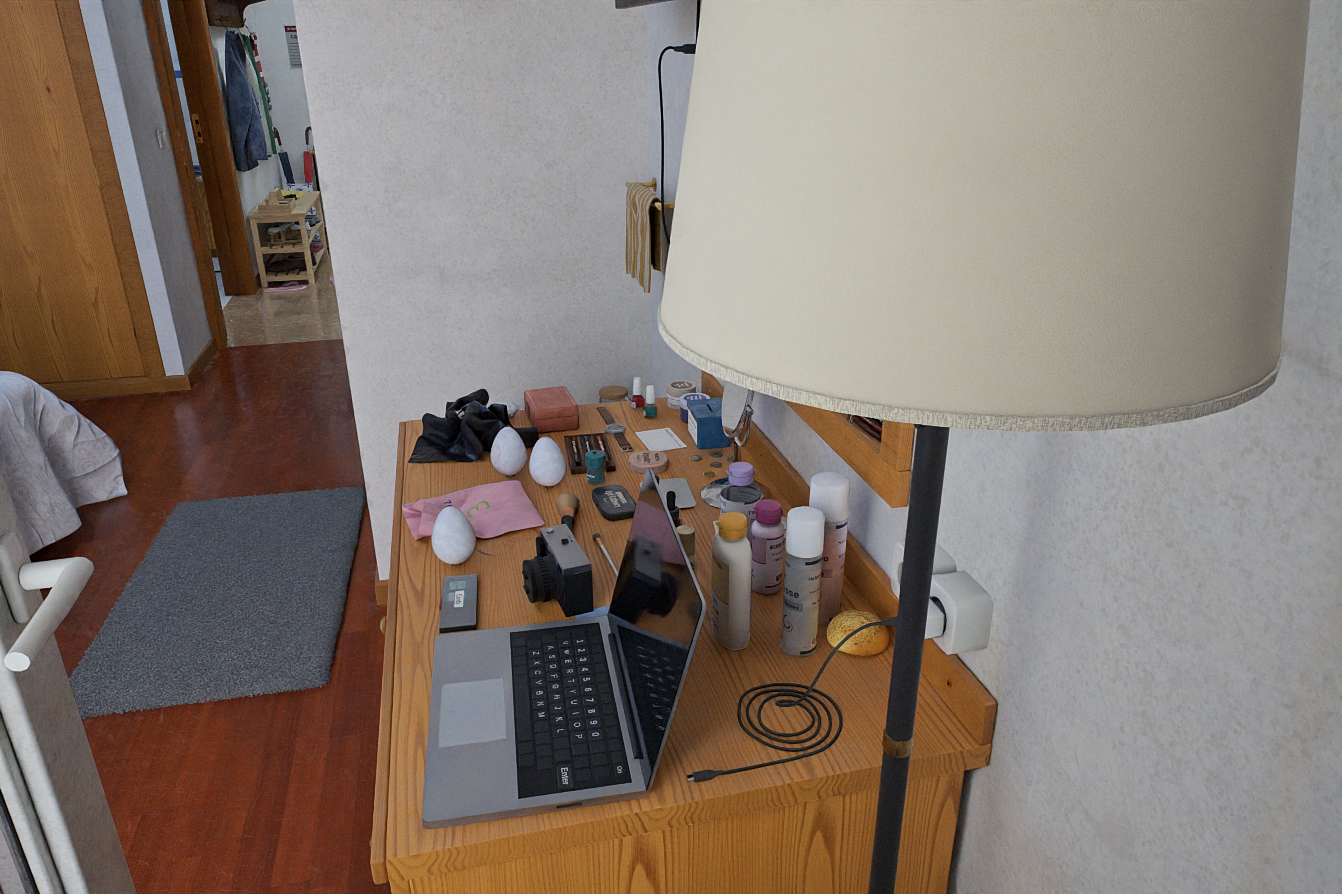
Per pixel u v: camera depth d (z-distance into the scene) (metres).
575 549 1.235
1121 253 0.423
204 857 1.796
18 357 4.020
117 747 2.078
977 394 0.442
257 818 1.886
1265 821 0.651
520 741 0.984
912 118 0.421
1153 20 0.398
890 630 1.181
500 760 0.960
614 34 2.198
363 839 1.835
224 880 1.746
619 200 2.349
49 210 3.838
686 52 1.652
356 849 1.812
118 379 4.148
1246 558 0.645
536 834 0.889
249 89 5.609
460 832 0.887
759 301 0.485
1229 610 0.664
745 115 0.478
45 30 3.604
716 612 1.152
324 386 4.263
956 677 1.026
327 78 2.088
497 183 2.262
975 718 0.995
